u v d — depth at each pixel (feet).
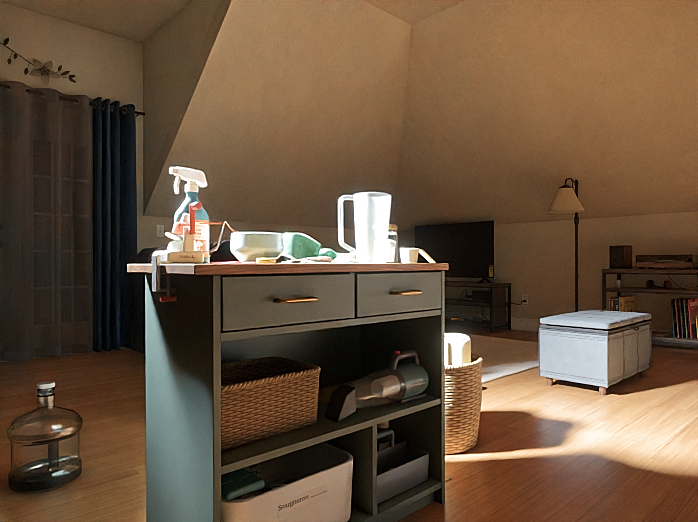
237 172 15.323
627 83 12.248
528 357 12.857
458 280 20.160
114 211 13.891
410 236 22.016
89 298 13.527
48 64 13.130
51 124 12.880
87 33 13.933
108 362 12.467
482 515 4.864
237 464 3.474
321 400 4.983
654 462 6.139
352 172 17.903
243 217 17.148
